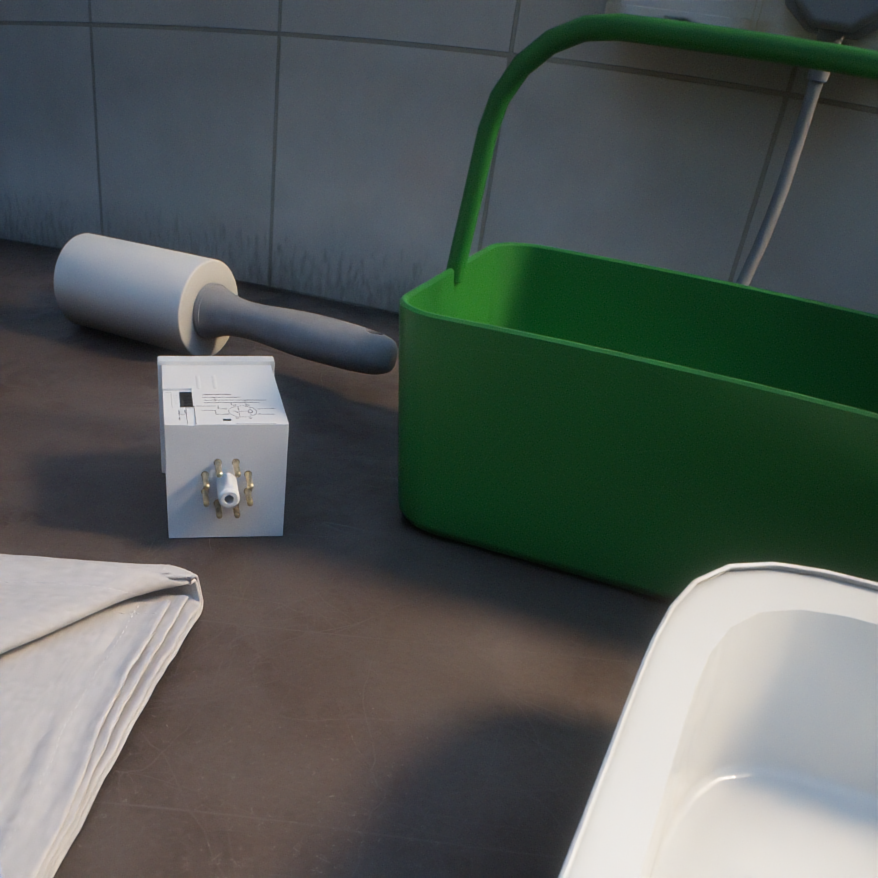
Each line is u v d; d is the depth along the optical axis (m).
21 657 0.276
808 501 0.279
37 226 0.685
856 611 0.233
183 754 0.255
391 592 0.325
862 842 0.239
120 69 0.576
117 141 0.610
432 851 0.233
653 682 0.201
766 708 0.247
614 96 0.454
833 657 0.237
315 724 0.268
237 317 0.467
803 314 0.359
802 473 0.274
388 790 0.249
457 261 0.342
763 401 0.265
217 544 0.344
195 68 0.553
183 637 0.292
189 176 0.600
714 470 0.286
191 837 0.232
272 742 0.261
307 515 0.365
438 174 0.523
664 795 0.183
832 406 0.257
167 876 0.223
